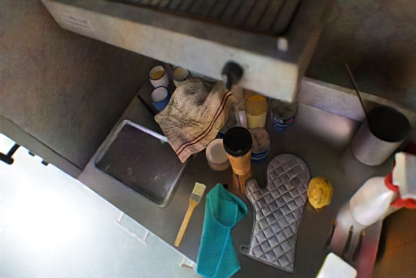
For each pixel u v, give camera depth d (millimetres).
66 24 574
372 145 631
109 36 511
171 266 1430
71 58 750
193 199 747
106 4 475
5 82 618
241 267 644
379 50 681
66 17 545
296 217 650
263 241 637
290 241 626
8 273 1600
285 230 640
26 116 686
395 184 475
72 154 858
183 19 406
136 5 418
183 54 424
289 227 641
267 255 621
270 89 376
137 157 866
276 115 795
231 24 341
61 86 749
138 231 1565
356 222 641
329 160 731
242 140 643
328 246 621
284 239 630
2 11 570
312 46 376
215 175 779
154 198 780
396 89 745
